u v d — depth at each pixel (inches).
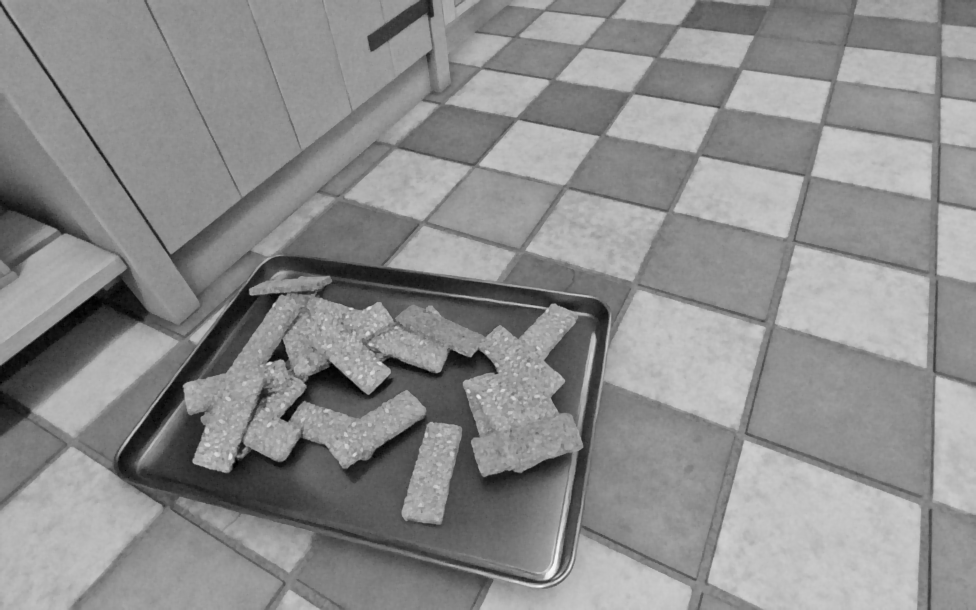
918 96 36.16
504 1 51.23
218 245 28.81
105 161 22.15
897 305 24.81
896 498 19.20
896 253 26.93
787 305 25.32
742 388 22.59
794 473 20.08
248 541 19.93
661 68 41.42
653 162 33.49
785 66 40.19
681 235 29.00
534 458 19.94
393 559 19.12
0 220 26.34
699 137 34.95
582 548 18.89
